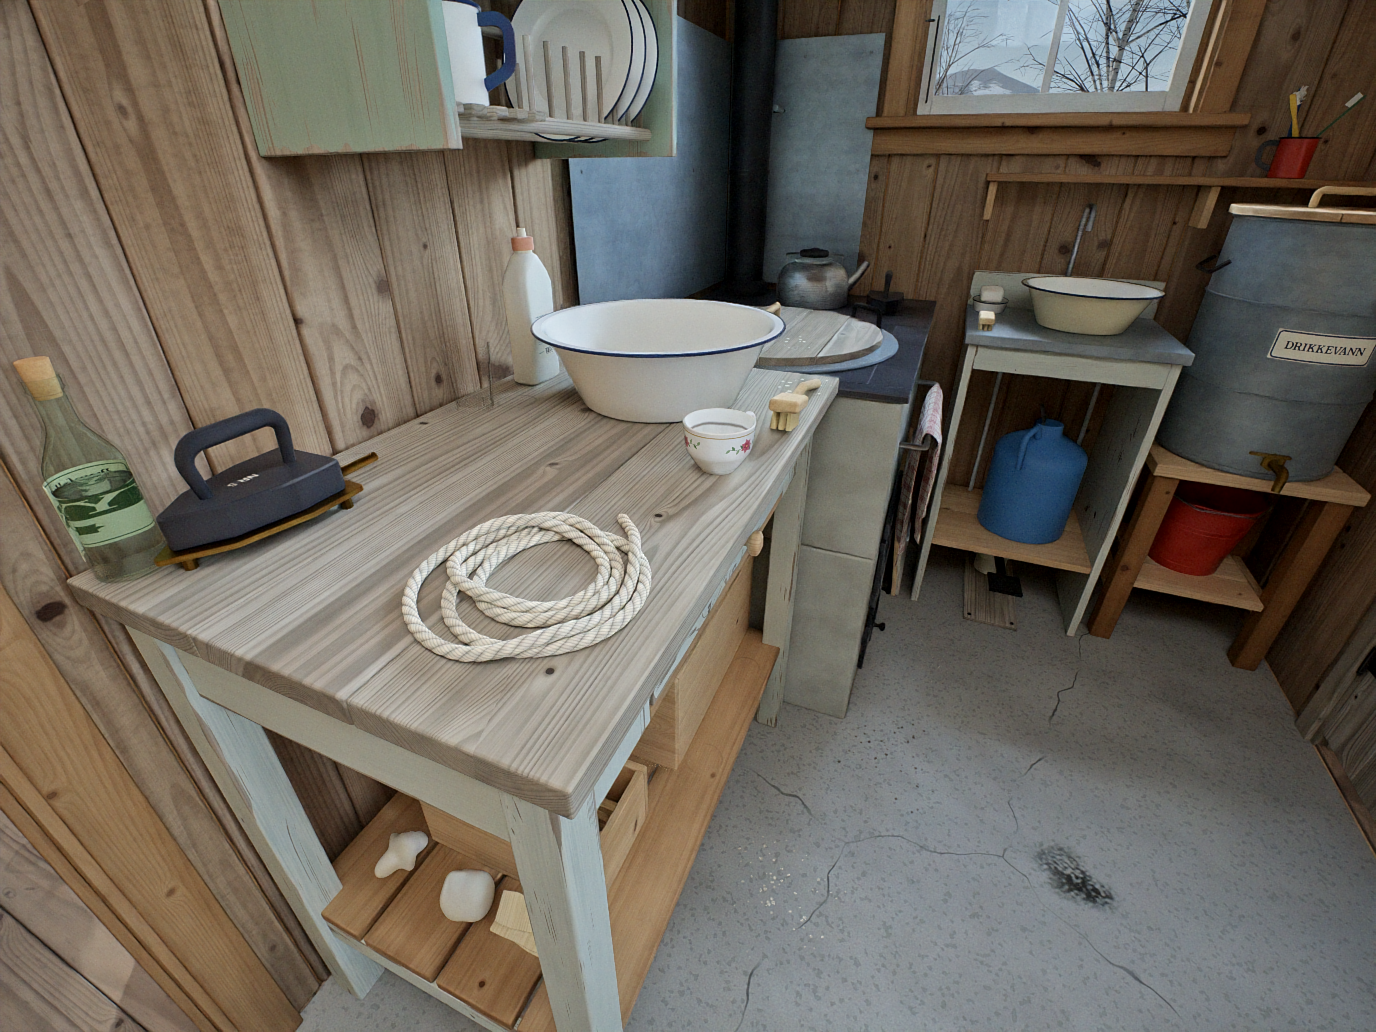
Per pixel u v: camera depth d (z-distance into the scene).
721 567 0.562
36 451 0.513
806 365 1.144
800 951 0.984
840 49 1.560
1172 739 1.344
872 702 1.450
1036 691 1.475
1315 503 1.341
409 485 0.689
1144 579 1.554
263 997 0.821
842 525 1.175
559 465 0.734
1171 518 1.545
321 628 0.474
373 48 0.526
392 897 0.839
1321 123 1.292
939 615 1.731
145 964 0.700
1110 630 1.622
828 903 1.050
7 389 0.488
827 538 1.201
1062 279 1.538
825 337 1.268
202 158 0.587
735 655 1.250
